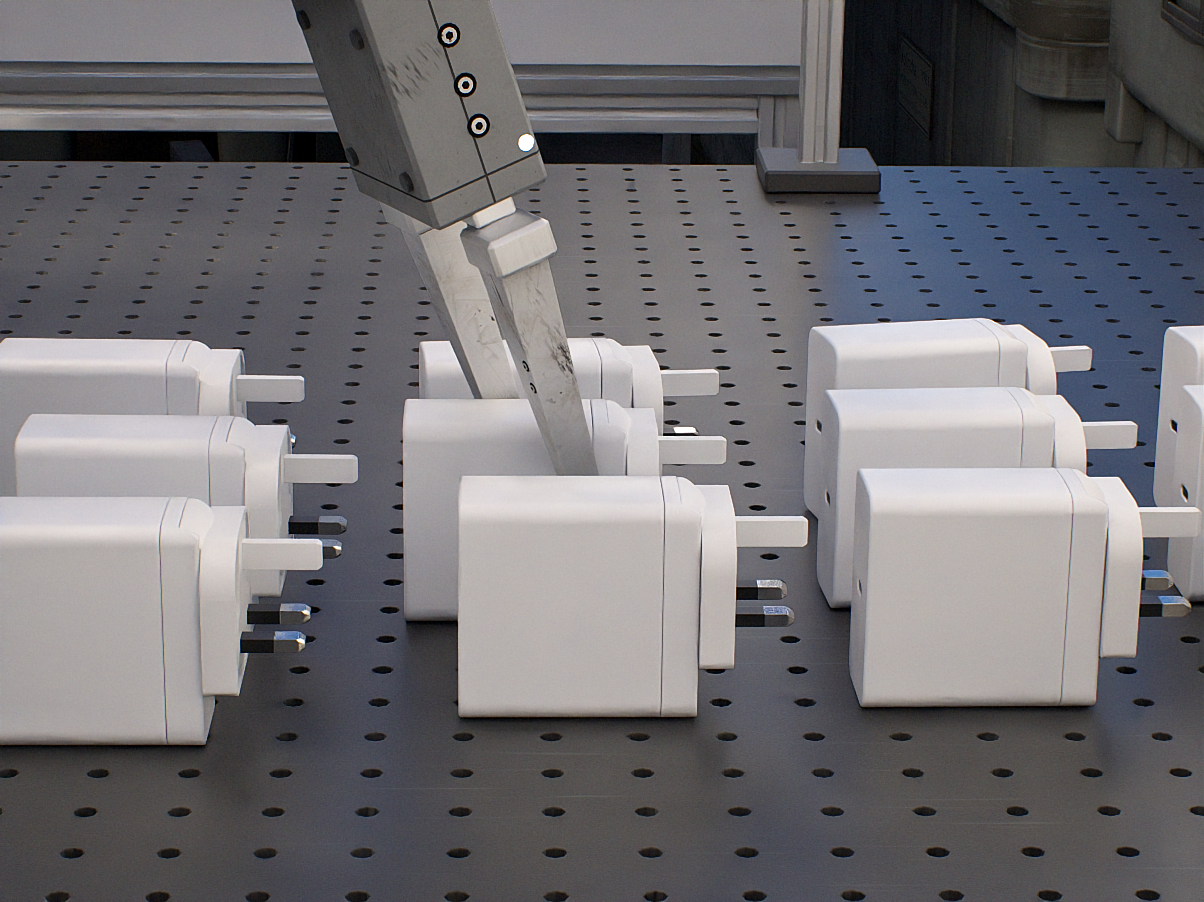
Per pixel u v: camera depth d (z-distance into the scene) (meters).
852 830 0.779
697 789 0.803
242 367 1.005
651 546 0.830
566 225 1.437
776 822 0.784
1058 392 1.173
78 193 1.492
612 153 5.886
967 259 1.381
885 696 0.854
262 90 2.650
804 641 0.910
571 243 1.402
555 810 0.792
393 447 1.093
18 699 0.817
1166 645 0.910
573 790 0.802
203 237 1.405
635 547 0.830
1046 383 1.006
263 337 1.236
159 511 0.816
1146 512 0.862
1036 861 0.763
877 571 0.842
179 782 0.804
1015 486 0.846
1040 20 2.596
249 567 0.828
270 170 1.549
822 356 1.002
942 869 0.758
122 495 0.882
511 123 0.849
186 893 0.739
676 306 1.293
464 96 0.840
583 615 0.835
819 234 1.426
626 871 0.754
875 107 3.542
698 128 2.684
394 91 0.830
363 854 0.766
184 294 1.303
